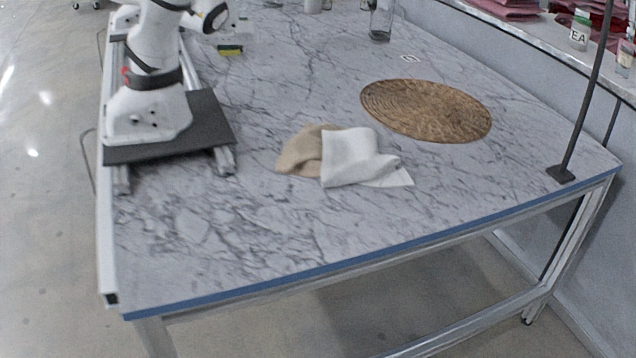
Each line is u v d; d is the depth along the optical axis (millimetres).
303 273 700
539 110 1239
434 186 894
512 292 1581
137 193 830
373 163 891
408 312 1509
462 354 1357
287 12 1920
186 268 683
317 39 1616
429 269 1683
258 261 706
